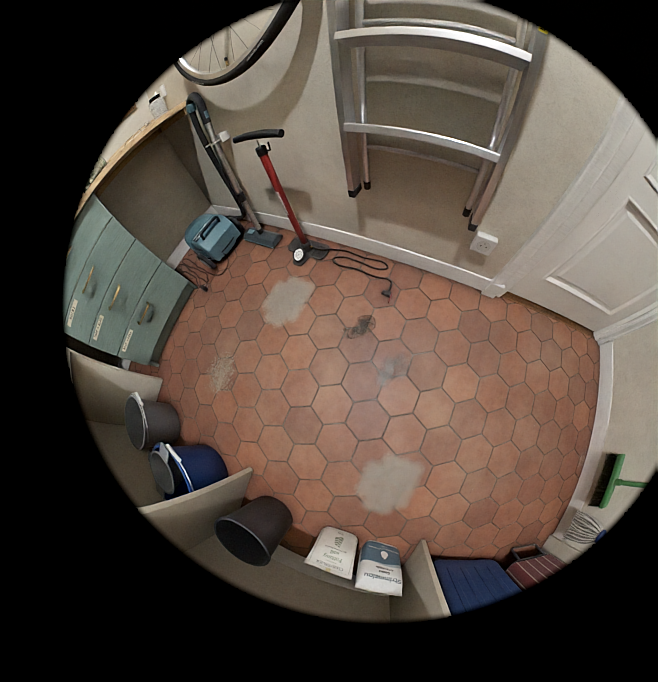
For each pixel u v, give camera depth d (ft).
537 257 1.938
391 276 3.075
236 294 2.931
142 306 1.824
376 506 1.745
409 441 2.117
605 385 2.072
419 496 1.801
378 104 1.194
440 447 2.077
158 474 0.922
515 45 0.343
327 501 1.749
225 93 1.074
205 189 3.066
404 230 2.539
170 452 1.112
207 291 2.962
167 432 1.606
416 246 2.735
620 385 1.733
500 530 1.422
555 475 1.704
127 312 1.535
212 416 2.096
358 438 2.130
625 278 1.466
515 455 1.953
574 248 1.688
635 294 1.493
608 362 2.186
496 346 2.611
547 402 2.227
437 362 2.531
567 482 1.590
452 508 1.696
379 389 2.394
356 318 2.781
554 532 1.125
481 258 2.416
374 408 2.290
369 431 2.170
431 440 2.118
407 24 0.472
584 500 1.135
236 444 1.972
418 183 1.830
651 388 1.041
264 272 3.109
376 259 3.170
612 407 1.722
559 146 0.887
